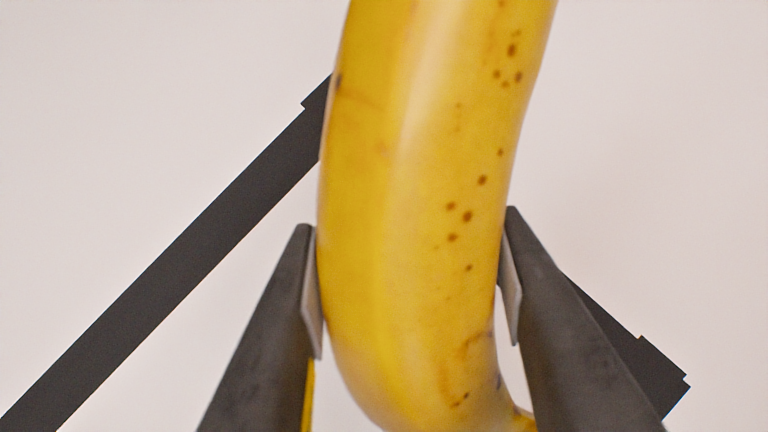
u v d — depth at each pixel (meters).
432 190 0.093
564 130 0.335
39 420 0.320
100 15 0.377
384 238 0.095
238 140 0.349
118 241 0.341
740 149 0.324
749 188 0.319
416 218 0.094
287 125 0.349
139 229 0.341
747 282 0.308
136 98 0.361
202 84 0.360
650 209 0.320
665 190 0.322
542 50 0.095
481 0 0.084
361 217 0.096
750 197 0.318
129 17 0.375
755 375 0.297
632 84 0.338
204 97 0.357
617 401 0.079
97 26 0.375
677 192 0.321
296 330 0.098
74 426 0.318
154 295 0.331
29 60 0.374
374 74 0.090
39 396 0.323
